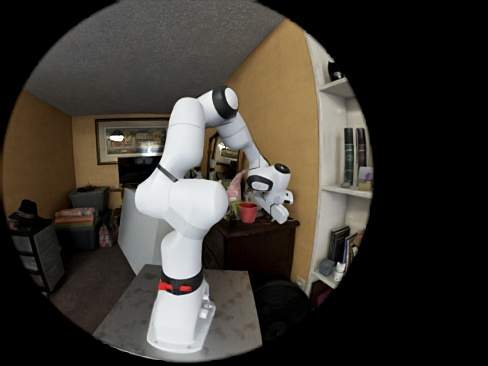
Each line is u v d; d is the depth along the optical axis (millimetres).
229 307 439
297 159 911
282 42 891
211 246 1123
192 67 1465
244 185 1522
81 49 1046
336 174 782
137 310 438
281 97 985
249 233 816
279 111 1018
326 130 745
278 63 964
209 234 1216
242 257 847
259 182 687
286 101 949
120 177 2602
